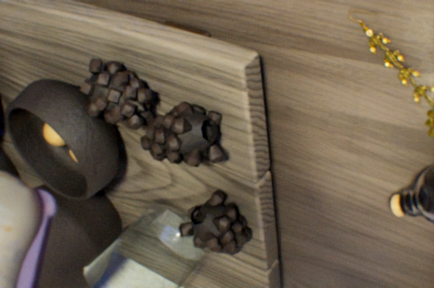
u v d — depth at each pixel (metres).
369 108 0.430
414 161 0.434
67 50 0.528
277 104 0.485
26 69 0.595
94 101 0.470
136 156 0.567
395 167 0.449
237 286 0.607
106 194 0.659
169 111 0.456
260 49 0.459
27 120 0.574
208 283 0.641
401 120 0.419
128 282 0.791
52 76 0.571
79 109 0.506
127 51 0.477
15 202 0.064
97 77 0.470
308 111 0.469
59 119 0.498
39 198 0.069
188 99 0.469
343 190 0.500
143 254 0.693
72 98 0.508
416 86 0.391
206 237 0.488
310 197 0.531
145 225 0.644
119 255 0.832
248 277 0.582
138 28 0.464
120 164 0.595
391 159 0.447
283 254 0.611
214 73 0.433
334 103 0.448
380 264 0.529
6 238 0.060
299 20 0.420
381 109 0.424
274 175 0.542
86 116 0.507
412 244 0.488
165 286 0.773
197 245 0.499
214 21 0.470
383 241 0.508
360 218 0.508
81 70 0.534
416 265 0.501
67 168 0.592
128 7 0.520
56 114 0.499
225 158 0.487
